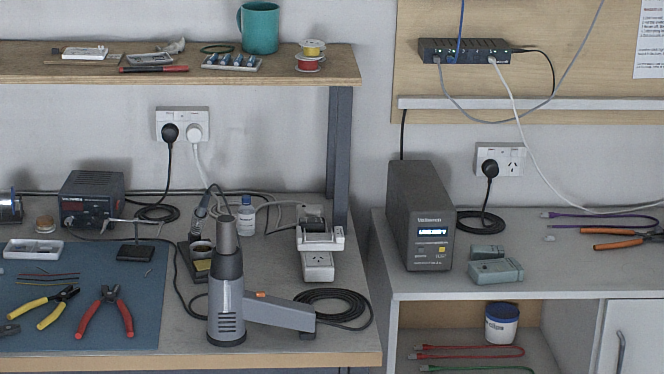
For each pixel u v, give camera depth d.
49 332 1.994
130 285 2.160
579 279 2.335
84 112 2.487
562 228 2.559
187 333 2.011
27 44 2.373
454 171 2.619
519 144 2.588
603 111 2.575
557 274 2.352
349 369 2.029
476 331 2.752
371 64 2.496
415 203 2.307
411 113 2.538
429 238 2.301
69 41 2.403
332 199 2.565
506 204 2.665
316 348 1.979
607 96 2.558
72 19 2.400
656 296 2.309
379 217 2.579
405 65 2.491
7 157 2.515
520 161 2.587
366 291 2.175
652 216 2.636
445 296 2.268
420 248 2.304
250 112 2.519
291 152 2.566
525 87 2.535
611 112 2.578
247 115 2.521
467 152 2.602
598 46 2.510
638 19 2.492
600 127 2.604
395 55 2.479
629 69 2.538
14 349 1.939
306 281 2.193
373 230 2.566
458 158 2.607
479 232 2.513
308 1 2.426
